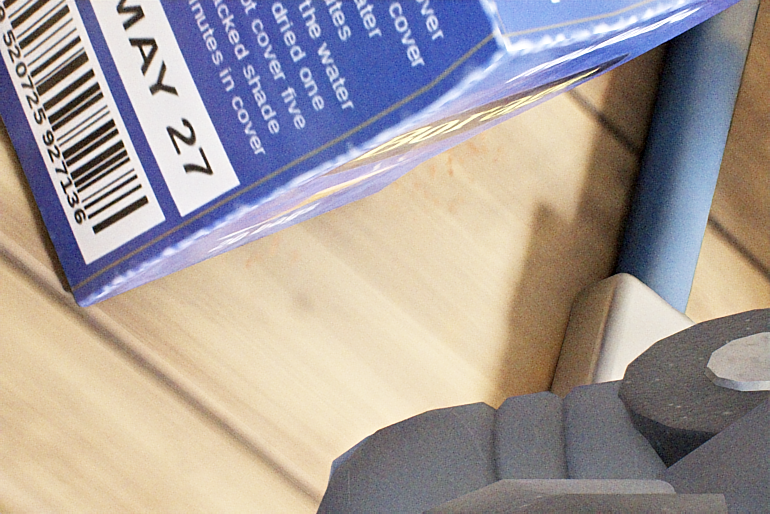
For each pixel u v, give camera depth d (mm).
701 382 139
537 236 466
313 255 427
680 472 71
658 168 478
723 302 497
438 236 449
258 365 412
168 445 394
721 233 503
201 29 338
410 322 438
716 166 482
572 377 448
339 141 323
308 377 418
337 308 427
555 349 460
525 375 453
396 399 430
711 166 481
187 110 347
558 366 455
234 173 344
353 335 428
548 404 142
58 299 388
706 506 64
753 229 510
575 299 464
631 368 143
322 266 428
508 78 313
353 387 424
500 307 454
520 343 455
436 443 140
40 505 375
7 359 379
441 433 140
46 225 387
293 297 421
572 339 456
